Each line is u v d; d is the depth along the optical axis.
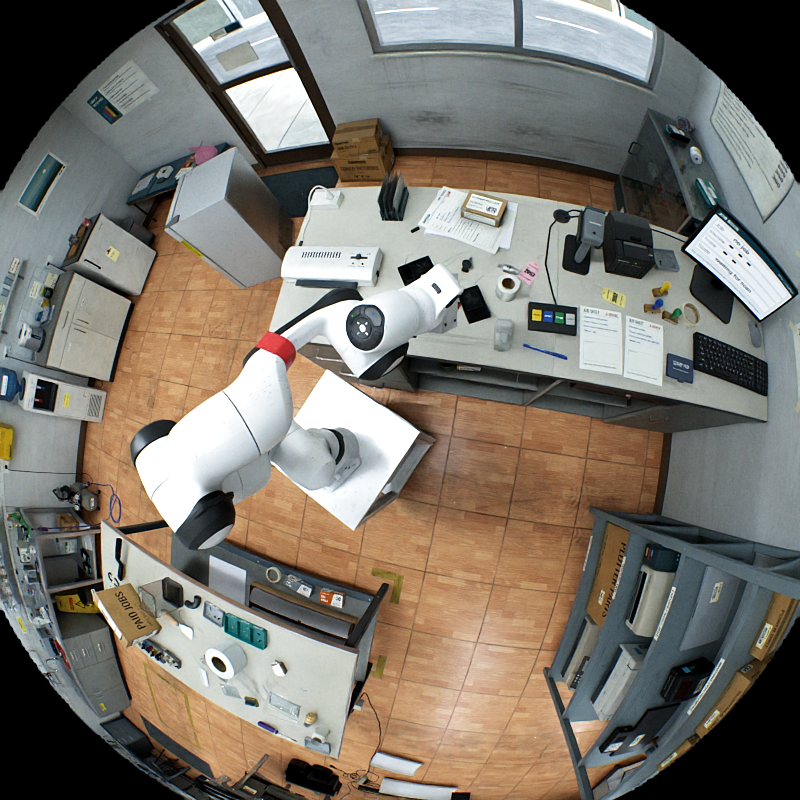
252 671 1.027
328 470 0.707
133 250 2.258
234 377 2.152
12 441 1.419
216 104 1.644
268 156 2.334
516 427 1.778
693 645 0.632
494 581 1.662
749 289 0.668
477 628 1.629
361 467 1.056
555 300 0.944
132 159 2.078
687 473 1.301
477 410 1.831
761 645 0.258
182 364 2.270
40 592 1.317
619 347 0.895
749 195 0.695
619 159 1.657
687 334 0.854
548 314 0.927
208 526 0.391
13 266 1.165
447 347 0.993
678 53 0.447
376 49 1.276
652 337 0.877
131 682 1.962
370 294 1.066
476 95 1.528
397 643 1.689
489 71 1.313
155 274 2.535
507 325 0.890
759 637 0.294
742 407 0.772
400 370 1.335
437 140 2.003
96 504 2.185
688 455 1.323
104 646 1.828
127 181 2.222
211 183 1.416
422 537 1.773
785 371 0.657
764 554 0.578
